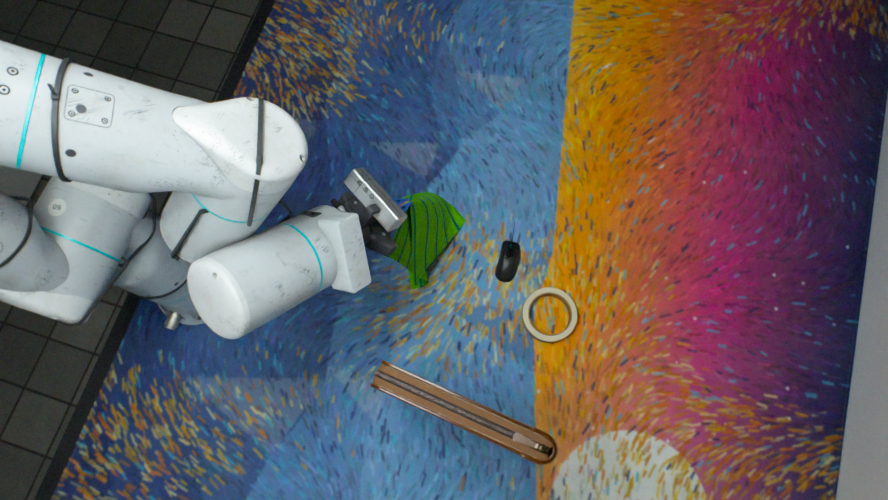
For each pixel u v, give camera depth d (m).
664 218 1.193
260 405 1.110
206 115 0.577
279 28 1.330
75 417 1.113
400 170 1.232
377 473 1.074
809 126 1.241
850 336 1.123
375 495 1.064
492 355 1.126
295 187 1.226
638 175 1.219
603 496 1.056
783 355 1.116
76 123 0.520
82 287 0.778
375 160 1.239
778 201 1.198
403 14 1.333
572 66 1.289
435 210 1.054
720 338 1.127
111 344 1.149
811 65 1.279
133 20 2.172
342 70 1.298
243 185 0.597
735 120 1.248
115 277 0.821
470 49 1.306
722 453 1.071
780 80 1.271
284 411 1.106
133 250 0.866
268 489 1.070
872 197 1.196
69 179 0.560
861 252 1.166
